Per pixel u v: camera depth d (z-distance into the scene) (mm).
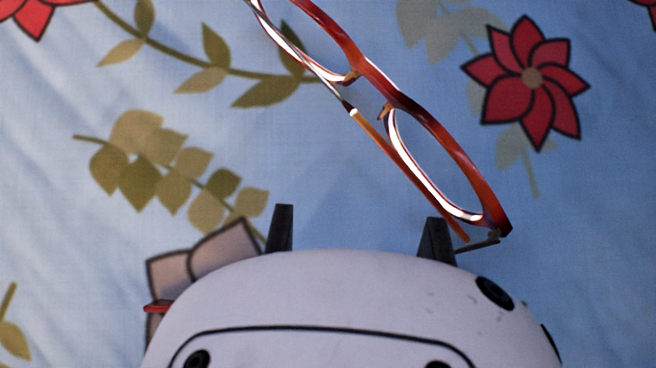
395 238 174
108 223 167
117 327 160
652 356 173
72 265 163
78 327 159
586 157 187
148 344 160
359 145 180
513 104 189
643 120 193
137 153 173
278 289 60
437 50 191
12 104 173
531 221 180
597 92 194
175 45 183
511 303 65
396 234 175
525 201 181
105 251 165
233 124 178
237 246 169
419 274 63
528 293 174
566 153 187
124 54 181
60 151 171
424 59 190
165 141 175
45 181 168
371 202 176
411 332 53
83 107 175
